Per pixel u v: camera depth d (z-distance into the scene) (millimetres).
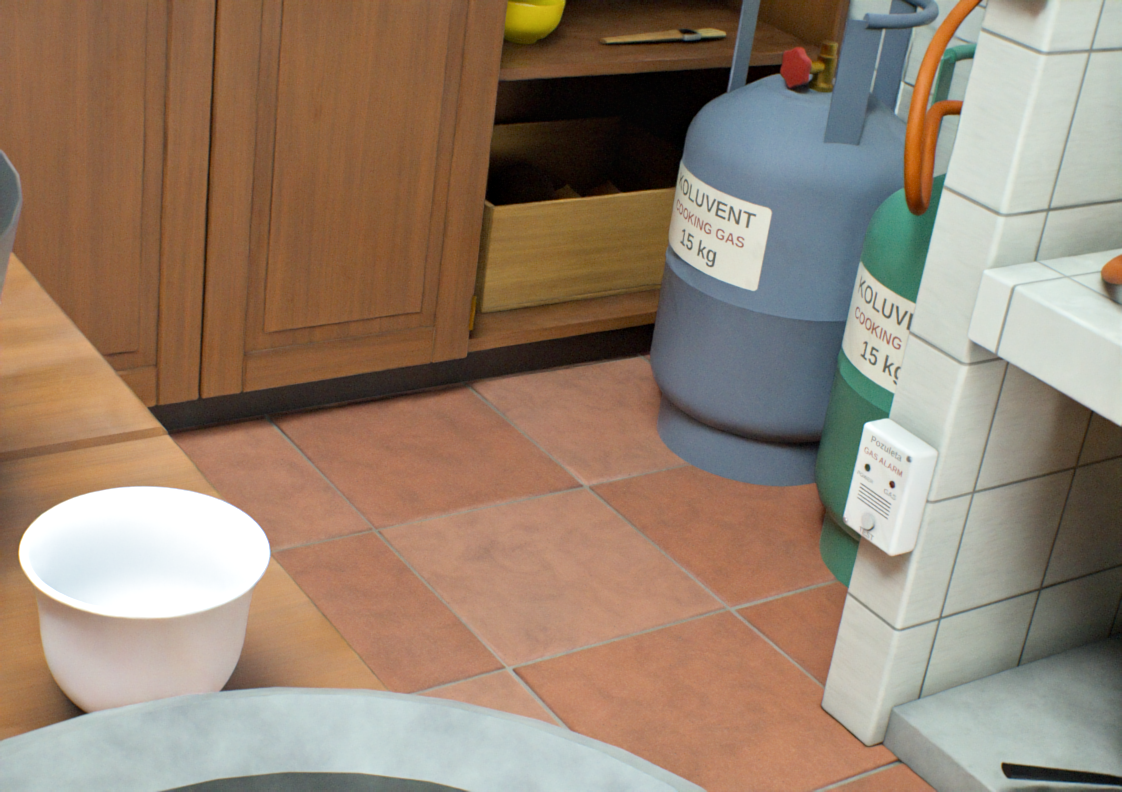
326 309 2275
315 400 2405
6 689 501
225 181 2113
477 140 2285
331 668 529
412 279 2329
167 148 2053
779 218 2186
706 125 2252
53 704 497
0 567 554
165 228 2097
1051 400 1779
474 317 2520
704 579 2141
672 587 2118
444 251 2337
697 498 2320
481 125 2278
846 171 2166
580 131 2886
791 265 2208
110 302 2102
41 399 654
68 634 462
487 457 2347
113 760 286
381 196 2245
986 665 1931
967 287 1659
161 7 1980
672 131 2923
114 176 2034
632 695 1911
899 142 2225
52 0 1905
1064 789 1775
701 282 2277
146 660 462
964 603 1854
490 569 2102
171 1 1978
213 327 2193
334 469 2266
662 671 1958
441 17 2178
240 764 293
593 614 2044
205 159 2086
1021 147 1584
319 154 2169
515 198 2722
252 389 2265
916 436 1745
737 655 2004
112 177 2033
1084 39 1565
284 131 2129
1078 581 1958
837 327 2254
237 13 2026
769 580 2159
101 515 500
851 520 1791
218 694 307
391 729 301
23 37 1906
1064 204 1652
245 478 2217
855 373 2068
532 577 2098
